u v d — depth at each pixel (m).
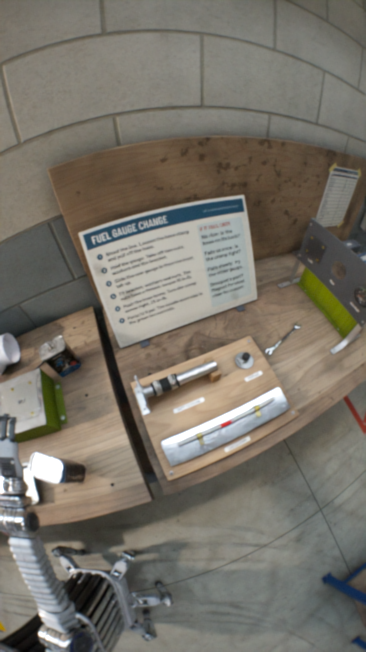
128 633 0.518
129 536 0.958
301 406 0.505
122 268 0.517
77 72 0.197
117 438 0.481
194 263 0.571
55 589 0.201
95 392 0.544
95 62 0.192
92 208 0.436
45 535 0.900
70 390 0.547
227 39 0.194
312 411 0.495
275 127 0.425
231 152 0.436
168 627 0.571
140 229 0.491
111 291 0.531
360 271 0.442
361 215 0.835
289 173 0.529
